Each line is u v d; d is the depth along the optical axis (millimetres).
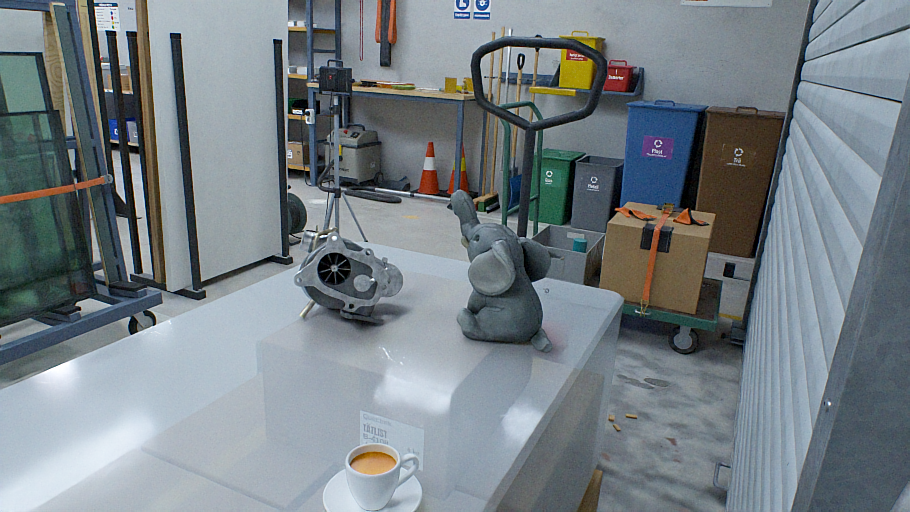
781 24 4163
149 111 2781
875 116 678
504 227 1196
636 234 2637
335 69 3595
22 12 3575
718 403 2326
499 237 1169
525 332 1172
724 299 3385
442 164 5580
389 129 5724
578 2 4699
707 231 2620
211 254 3132
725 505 1781
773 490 871
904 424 430
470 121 5349
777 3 4140
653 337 2863
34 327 2623
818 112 1397
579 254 2820
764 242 2772
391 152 5780
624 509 1745
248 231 3336
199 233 3029
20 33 3587
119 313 2380
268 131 3299
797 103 2391
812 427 681
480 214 4911
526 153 1848
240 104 3077
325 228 3803
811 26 2478
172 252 2907
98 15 6992
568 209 4778
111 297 2500
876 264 418
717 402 2333
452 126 5436
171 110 2723
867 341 427
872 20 831
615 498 1787
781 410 968
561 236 3247
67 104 3914
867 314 422
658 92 4622
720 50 4366
